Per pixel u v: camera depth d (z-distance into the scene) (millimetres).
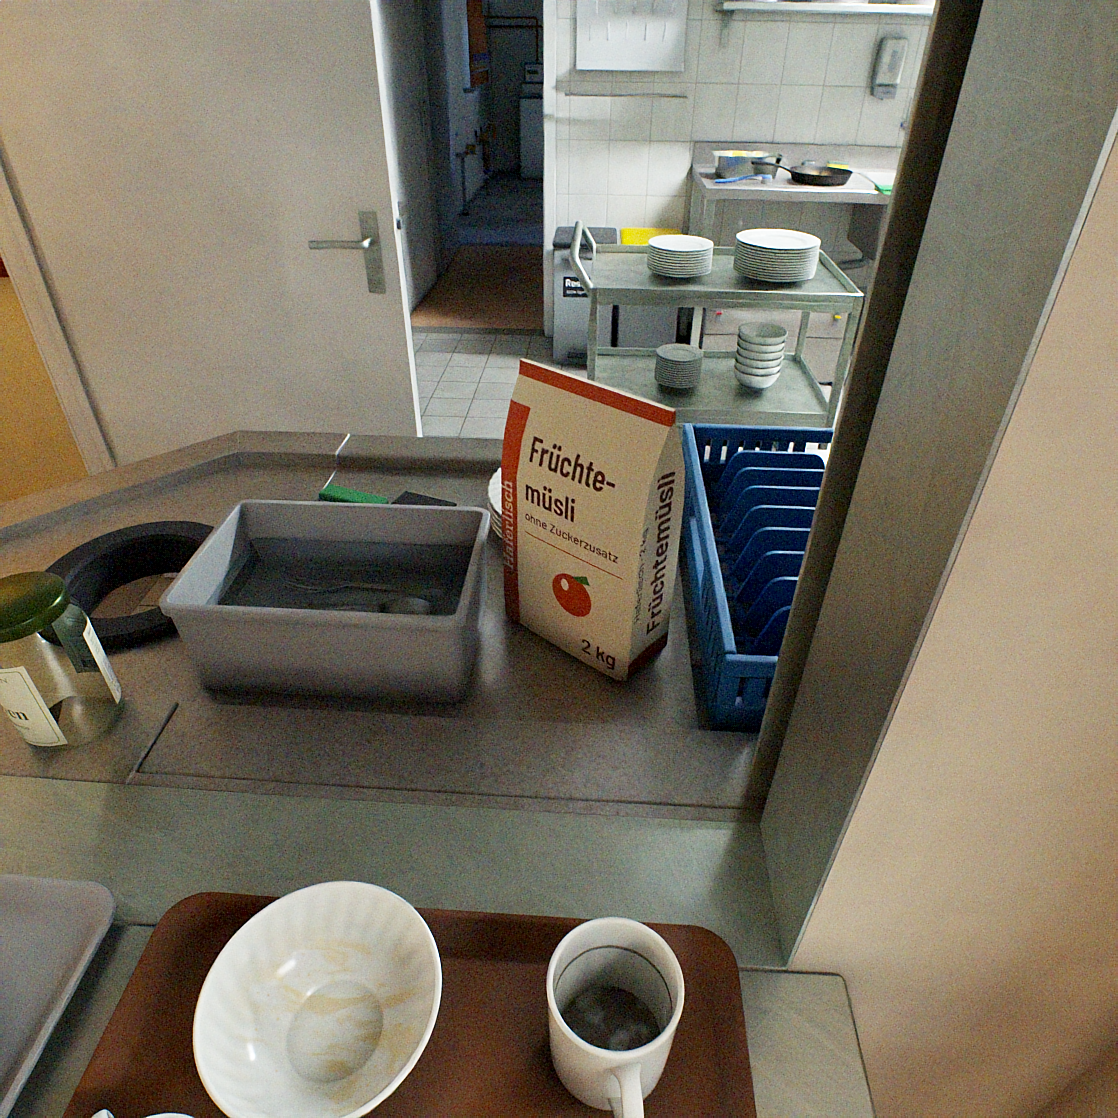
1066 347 255
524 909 560
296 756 678
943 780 393
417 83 4346
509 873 584
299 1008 491
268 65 1498
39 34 1499
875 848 433
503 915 538
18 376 2071
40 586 638
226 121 1567
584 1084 429
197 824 617
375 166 1593
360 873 583
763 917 555
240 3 1438
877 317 395
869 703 391
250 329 1842
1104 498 288
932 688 354
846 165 3534
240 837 608
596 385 674
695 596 873
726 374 2476
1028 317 257
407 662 727
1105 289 243
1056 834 415
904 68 3359
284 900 498
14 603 619
